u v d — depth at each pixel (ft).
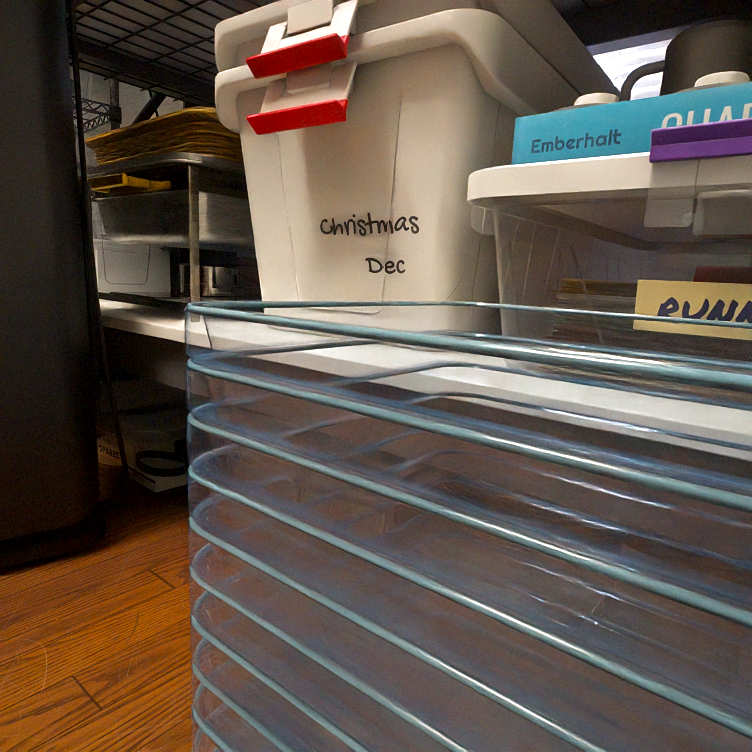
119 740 1.356
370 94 1.754
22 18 1.802
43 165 1.894
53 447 2.041
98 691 1.506
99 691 1.506
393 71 1.688
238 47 2.070
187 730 1.395
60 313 1.991
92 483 2.176
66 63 1.941
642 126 1.230
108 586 1.996
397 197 1.777
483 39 1.478
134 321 2.341
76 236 2.021
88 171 2.775
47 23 1.853
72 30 2.005
